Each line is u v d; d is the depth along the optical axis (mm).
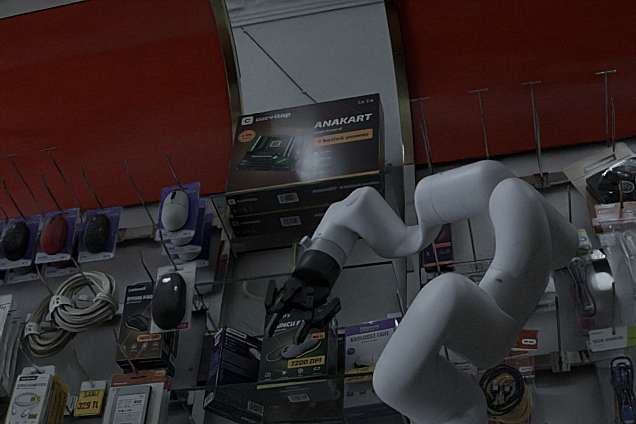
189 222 1936
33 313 1915
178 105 2288
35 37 2287
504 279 1238
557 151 2025
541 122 2065
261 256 2003
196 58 2262
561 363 1601
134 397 1646
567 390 1588
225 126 2255
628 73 2063
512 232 1252
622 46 2076
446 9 2137
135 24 2244
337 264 1581
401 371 1168
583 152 2004
